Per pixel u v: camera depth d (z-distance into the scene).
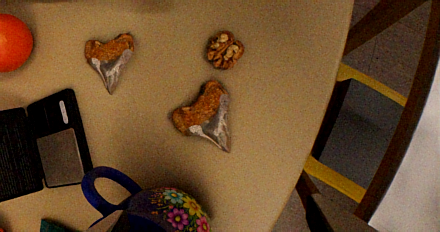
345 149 0.477
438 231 0.095
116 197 0.333
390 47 0.444
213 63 0.217
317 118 0.171
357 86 0.418
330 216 0.069
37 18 0.341
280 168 0.204
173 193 0.224
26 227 0.456
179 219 0.198
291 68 0.176
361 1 0.466
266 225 0.222
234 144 0.229
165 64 0.254
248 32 0.192
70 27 0.313
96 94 0.316
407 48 0.397
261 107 0.204
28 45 0.329
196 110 0.234
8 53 0.318
